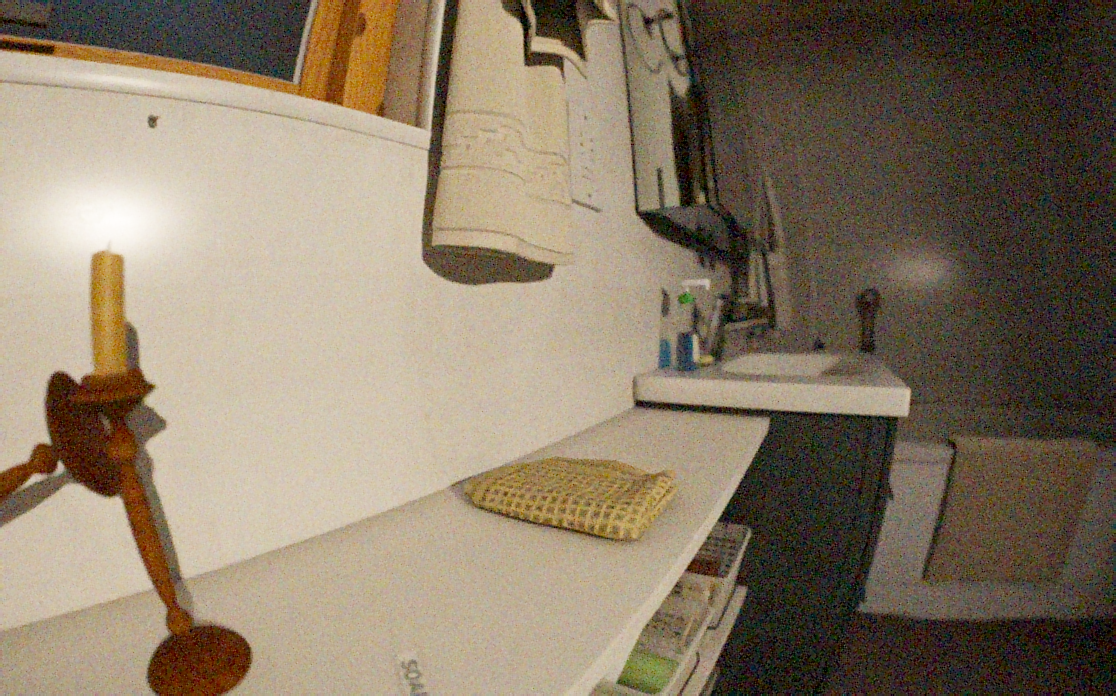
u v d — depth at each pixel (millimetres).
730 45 1613
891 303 1410
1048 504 611
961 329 1233
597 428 588
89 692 74
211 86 182
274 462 249
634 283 707
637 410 689
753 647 617
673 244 868
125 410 108
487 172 321
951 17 947
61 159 113
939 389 1309
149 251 172
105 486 105
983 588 738
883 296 1428
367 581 223
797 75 1472
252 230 230
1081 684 337
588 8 336
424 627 186
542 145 405
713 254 1151
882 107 1284
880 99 1281
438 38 336
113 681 87
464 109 315
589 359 592
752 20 1444
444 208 325
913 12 1036
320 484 279
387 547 267
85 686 76
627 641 190
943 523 814
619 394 672
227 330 221
